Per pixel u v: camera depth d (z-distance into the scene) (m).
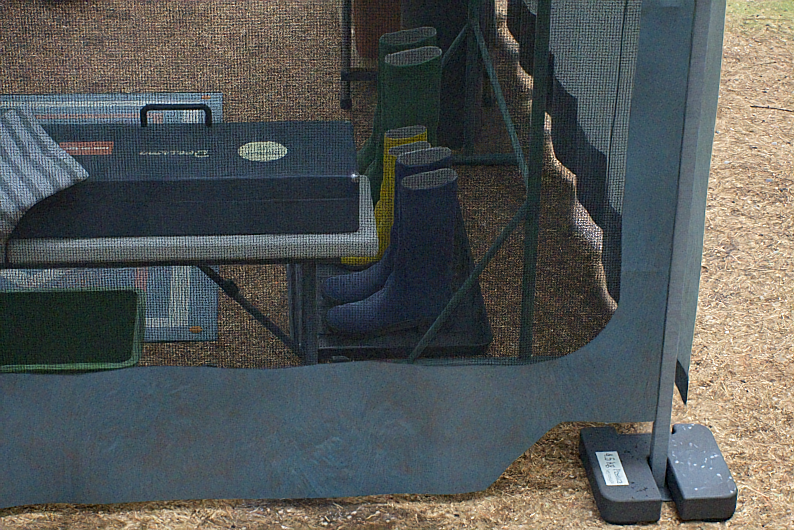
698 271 2.991
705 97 2.929
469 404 2.995
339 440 3.005
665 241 2.881
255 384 2.935
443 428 3.004
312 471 3.024
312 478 3.030
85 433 2.952
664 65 2.744
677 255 2.918
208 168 2.760
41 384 2.917
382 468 3.038
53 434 2.956
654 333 2.955
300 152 3.032
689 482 3.048
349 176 2.956
